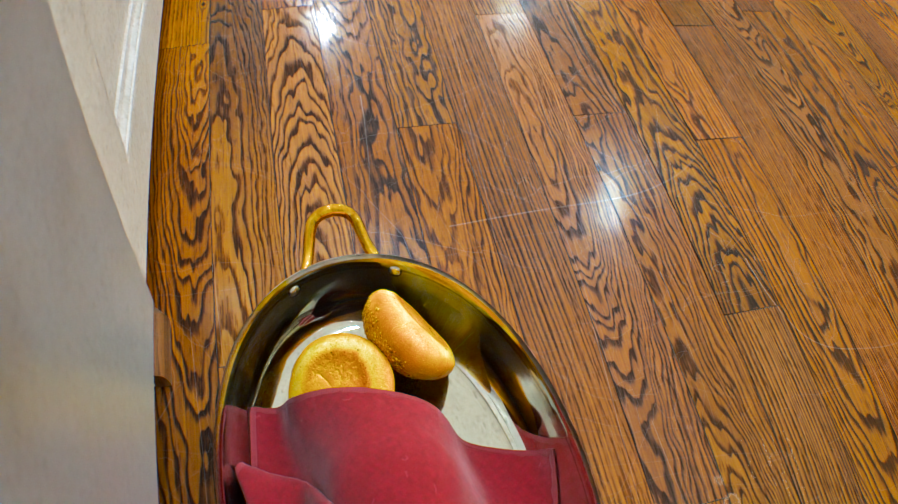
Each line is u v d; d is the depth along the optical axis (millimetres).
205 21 782
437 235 631
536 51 783
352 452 455
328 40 771
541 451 507
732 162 708
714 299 611
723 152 715
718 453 530
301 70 741
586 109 735
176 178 649
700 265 631
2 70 215
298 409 496
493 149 693
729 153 715
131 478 324
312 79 734
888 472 523
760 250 646
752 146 725
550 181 675
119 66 460
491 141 699
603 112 734
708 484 515
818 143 738
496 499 497
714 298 612
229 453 474
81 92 333
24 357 215
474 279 607
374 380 494
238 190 645
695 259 635
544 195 664
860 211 686
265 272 598
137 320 390
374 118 706
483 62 765
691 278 622
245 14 792
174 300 576
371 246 553
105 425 297
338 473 452
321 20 791
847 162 726
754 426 544
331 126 697
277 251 610
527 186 669
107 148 381
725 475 520
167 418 519
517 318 589
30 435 209
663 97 756
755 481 518
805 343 591
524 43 789
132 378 359
